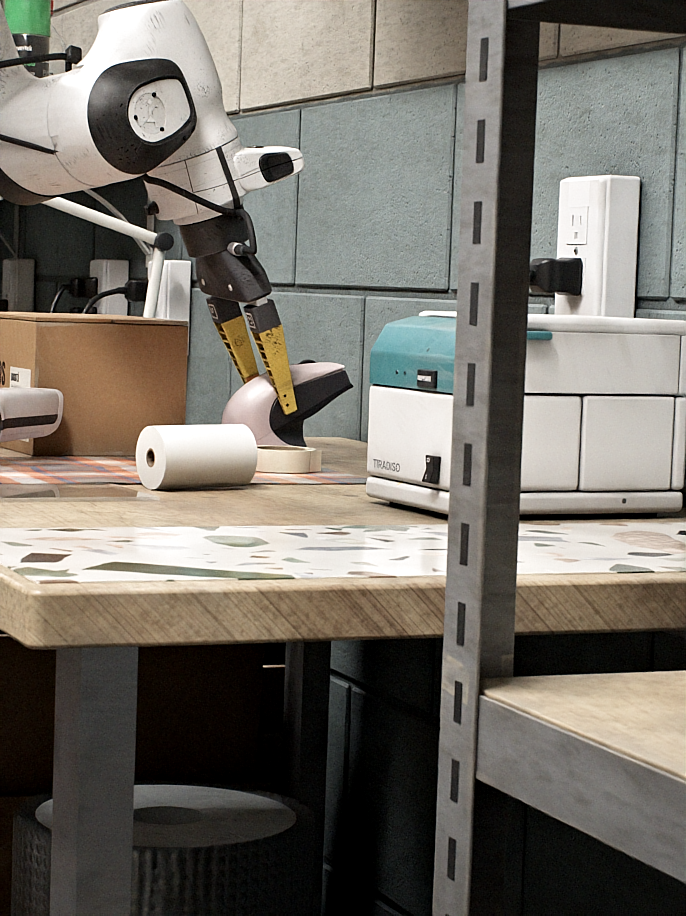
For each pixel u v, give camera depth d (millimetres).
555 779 979
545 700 1032
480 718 1049
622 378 1549
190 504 1557
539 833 1898
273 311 1877
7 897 2189
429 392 1527
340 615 1170
